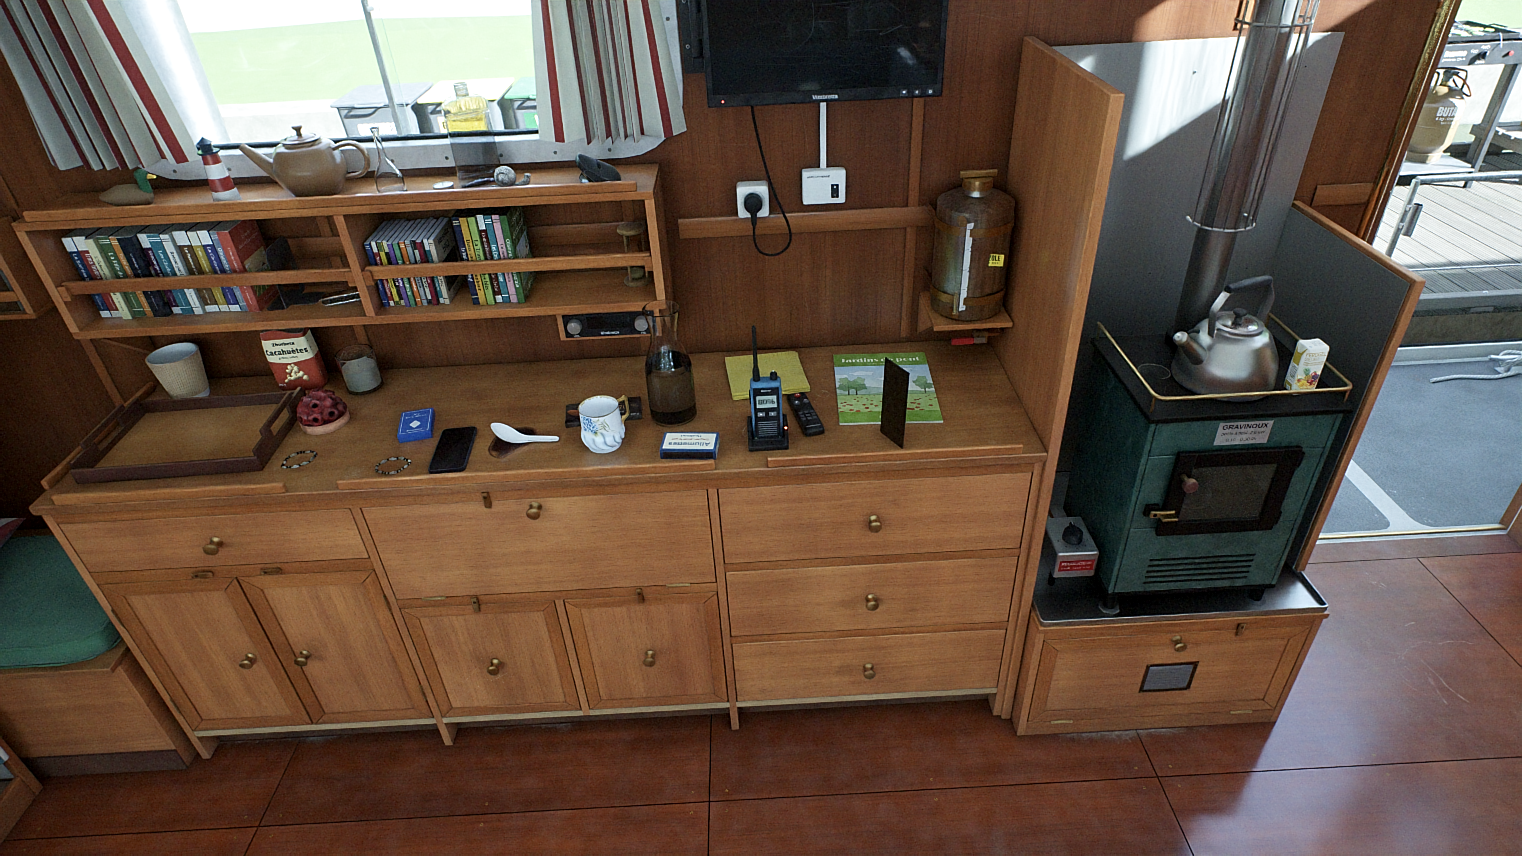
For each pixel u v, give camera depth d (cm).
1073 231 147.1
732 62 160.7
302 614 185.5
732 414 182.0
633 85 167.8
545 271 192.2
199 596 181.6
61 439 212.5
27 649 184.2
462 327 199.2
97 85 162.8
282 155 162.7
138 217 164.5
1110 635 188.6
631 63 167.3
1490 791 190.6
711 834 189.6
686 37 165.6
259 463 170.9
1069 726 206.0
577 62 163.0
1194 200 186.9
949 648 197.9
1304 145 181.0
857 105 174.5
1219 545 177.4
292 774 206.4
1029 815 190.3
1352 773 195.5
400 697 201.5
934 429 174.4
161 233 172.4
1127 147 180.0
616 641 193.5
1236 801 191.1
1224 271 168.2
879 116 175.9
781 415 168.3
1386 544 256.1
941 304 185.1
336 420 182.5
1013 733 207.7
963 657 199.8
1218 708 204.0
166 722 202.6
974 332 190.1
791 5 155.6
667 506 171.8
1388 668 219.0
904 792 196.1
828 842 187.0
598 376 197.4
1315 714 208.7
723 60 160.4
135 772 208.6
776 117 175.3
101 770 208.1
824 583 185.1
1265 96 149.4
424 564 178.2
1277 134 152.1
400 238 174.5
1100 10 166.2
